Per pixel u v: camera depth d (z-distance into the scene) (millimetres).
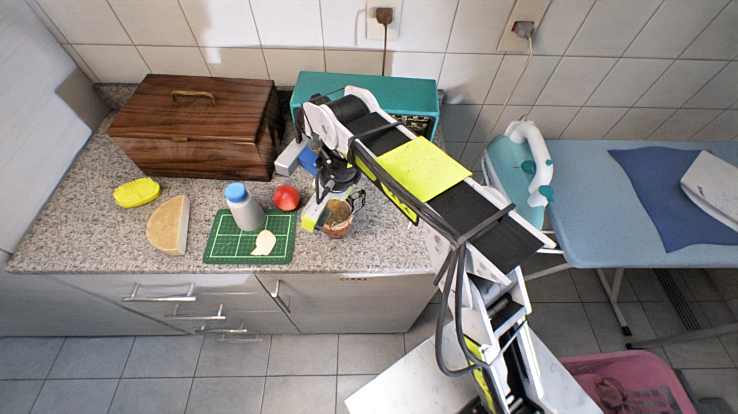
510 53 746
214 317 851
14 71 611
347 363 1305
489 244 244
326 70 776
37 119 656
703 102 880
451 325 587
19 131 621
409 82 640
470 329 311
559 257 1614
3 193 593
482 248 242
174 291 769
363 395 519
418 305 921
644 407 1169
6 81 597
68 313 934
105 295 788
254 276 688
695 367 1344
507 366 377
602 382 1294
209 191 700
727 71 797
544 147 642
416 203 256
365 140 334
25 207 633
